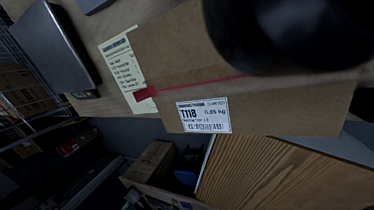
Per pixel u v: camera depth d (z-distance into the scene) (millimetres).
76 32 421
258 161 503
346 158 399
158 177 1509
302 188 489
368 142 985
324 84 136
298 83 144
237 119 196
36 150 1850
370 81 225
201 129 234
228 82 172
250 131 198
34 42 450
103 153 2991
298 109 158
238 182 613
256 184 573
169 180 1735
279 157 458
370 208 1022
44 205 1867
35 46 460
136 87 441
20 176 1861
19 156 1770
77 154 2516
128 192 1282
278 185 527
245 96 174
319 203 494
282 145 430
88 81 447
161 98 232
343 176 405
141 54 202
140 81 421
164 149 1747
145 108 479
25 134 1747
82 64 423
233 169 580
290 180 491
